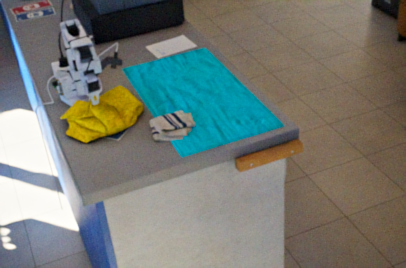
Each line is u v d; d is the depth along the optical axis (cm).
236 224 174.4
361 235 260.2
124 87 188.2
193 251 173.2
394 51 393.4
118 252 162.1
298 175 296.5
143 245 164.3
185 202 162.3
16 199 297.0
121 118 166.3
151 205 158.2
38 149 331.0
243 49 411.1
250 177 167.0
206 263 177.9
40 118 296.2
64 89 178.7
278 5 467.6
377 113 335.9
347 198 280.2
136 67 198.2
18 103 373.4
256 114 170.1
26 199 296.5
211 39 427.3
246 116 169.6
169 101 179.2
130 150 160.4
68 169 156.1
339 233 262.1
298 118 337.5
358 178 291.4
